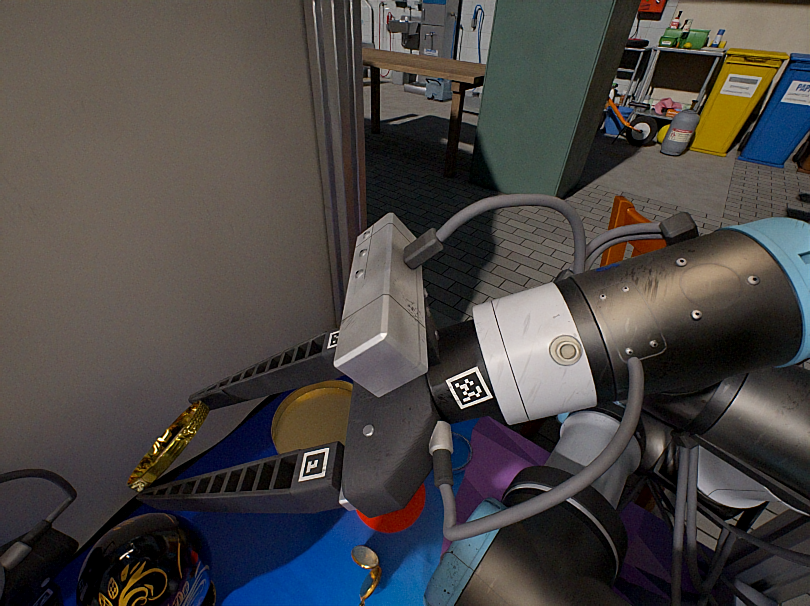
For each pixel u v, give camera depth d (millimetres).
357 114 417
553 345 159
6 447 321
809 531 319
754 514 336
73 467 379
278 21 354
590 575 241
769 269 141
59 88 255
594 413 375
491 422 555
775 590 365
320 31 367
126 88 285
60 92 256
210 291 417
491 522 140
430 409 174
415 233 2420
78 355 335
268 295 488
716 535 1099
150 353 384
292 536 429
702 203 2978
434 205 2755
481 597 227
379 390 138
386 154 3586
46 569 257
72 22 248
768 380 197
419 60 3179
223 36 322
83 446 379
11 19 226
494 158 2879
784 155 3662
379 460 162
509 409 169
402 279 155
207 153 354
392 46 6468
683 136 3755
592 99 2456
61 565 272
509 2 2329
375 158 3488
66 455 368
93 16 255
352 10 358
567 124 2462
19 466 335
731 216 2811
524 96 2538
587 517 269
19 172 254
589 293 163
